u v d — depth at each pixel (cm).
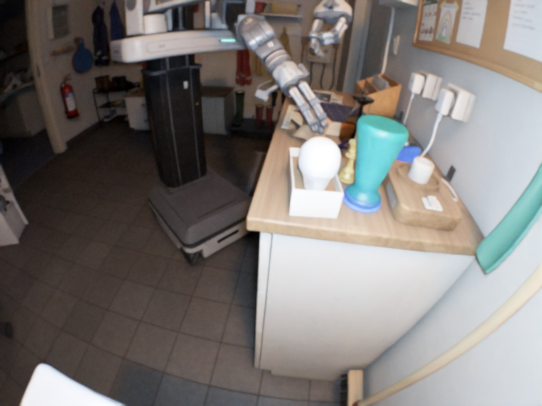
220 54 244.7
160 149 124.8
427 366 35.7
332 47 215.5
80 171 203.5
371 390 66.4
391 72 89.7
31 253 124.4
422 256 37.9
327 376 84.9
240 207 135.7
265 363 81.2
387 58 94.0
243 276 129.6
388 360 62.2
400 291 44.5
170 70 102.7
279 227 36.7
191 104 119.9
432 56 55.6
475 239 34.6
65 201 168.2
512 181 29.2
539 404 12.2
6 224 117.1
